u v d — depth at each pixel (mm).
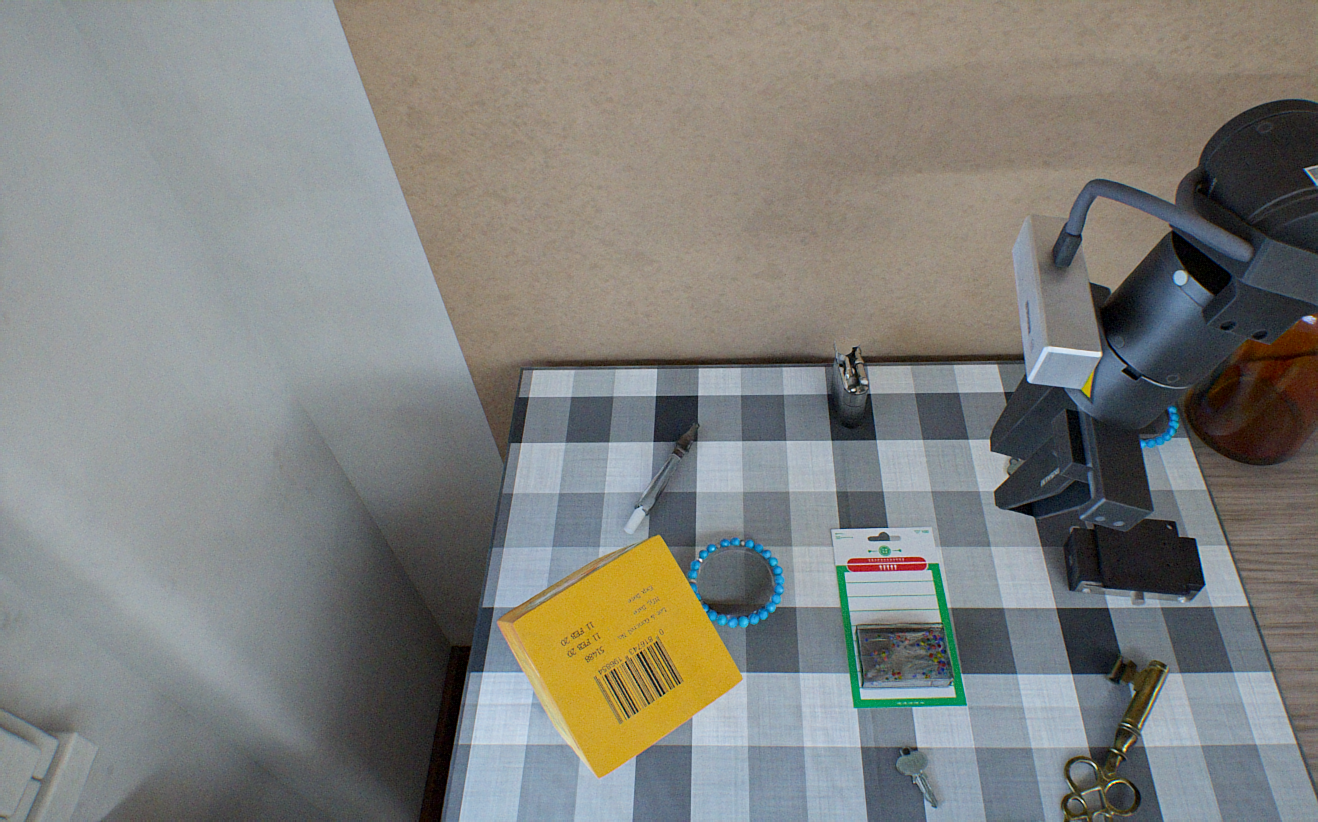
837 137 675
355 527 1080
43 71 586
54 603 692
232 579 813
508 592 718
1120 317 428
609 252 770
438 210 738
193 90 655
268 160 704
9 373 557
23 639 673
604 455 793
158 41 624
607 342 861
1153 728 633
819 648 679
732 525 745
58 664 709
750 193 717
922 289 797
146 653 765
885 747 634
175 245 733
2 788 594
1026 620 686
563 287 804
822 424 804
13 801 603
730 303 815
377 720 1141
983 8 594
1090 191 395
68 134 609
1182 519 731
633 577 481
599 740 460
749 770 628
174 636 747
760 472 776
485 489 1074
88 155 629
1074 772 618
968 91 643
